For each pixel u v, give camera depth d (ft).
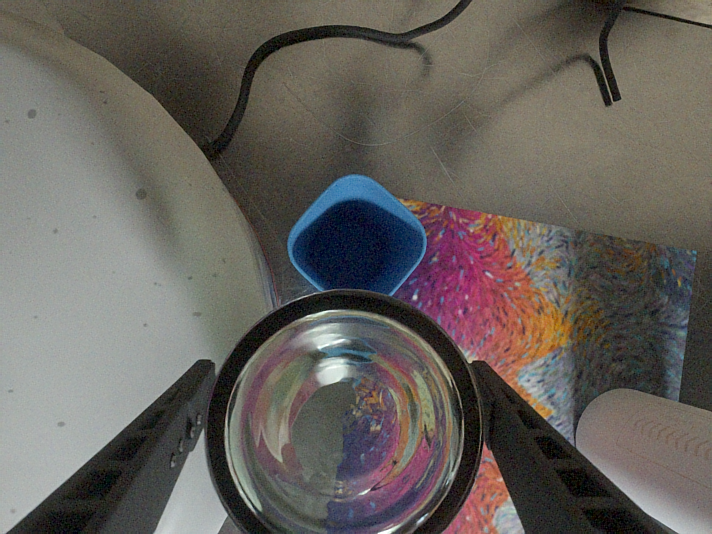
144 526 0.371
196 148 0.726
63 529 0.323
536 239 1.397
